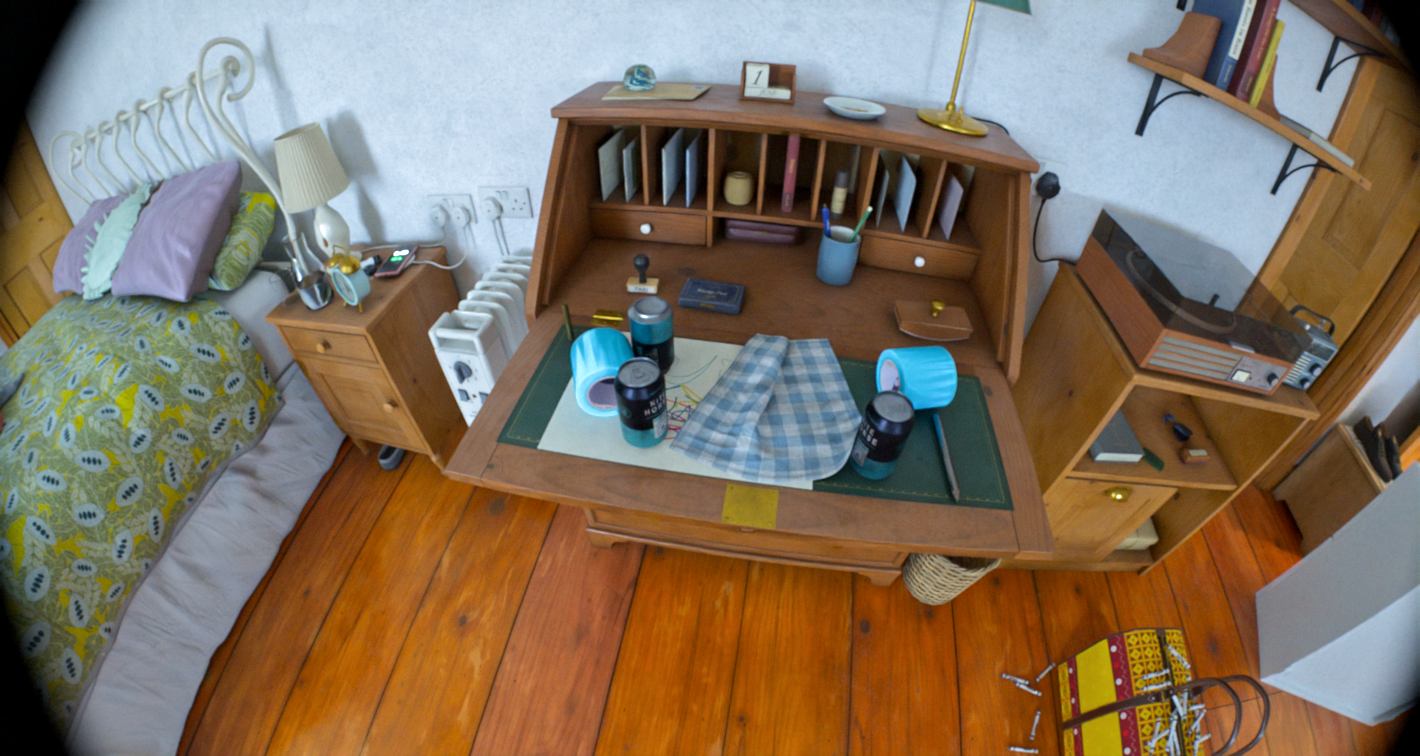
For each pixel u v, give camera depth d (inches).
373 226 48.71
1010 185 28.54
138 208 35.99
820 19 31.07
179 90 30.87
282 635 38.94
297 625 40.16
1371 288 35.21
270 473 45.17
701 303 31.29
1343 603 28.18
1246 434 35.29
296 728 32.60
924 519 21.48
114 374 26.32
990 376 28.57
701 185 38.78
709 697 41.04
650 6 31.74
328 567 45.70
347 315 39.53
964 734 37.95
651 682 41.76
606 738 37.68
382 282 43.43
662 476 22.73
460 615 44.42
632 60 34.95
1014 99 32.27
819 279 34.99
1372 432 38.44
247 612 39.62
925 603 47.93
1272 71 19.89
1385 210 31.17
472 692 39.08
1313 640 30.48
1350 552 29.88
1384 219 31.64
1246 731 32.21
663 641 44.72
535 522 53.05
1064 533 43.55
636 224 36.91
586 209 35.96
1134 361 29.45
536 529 52.44
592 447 23.64
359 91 37.24
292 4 30.12
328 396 47.80
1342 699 28.96
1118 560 46.96
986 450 24.40
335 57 34.55
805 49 32.87
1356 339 39.03
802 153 37.63
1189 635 42.18
